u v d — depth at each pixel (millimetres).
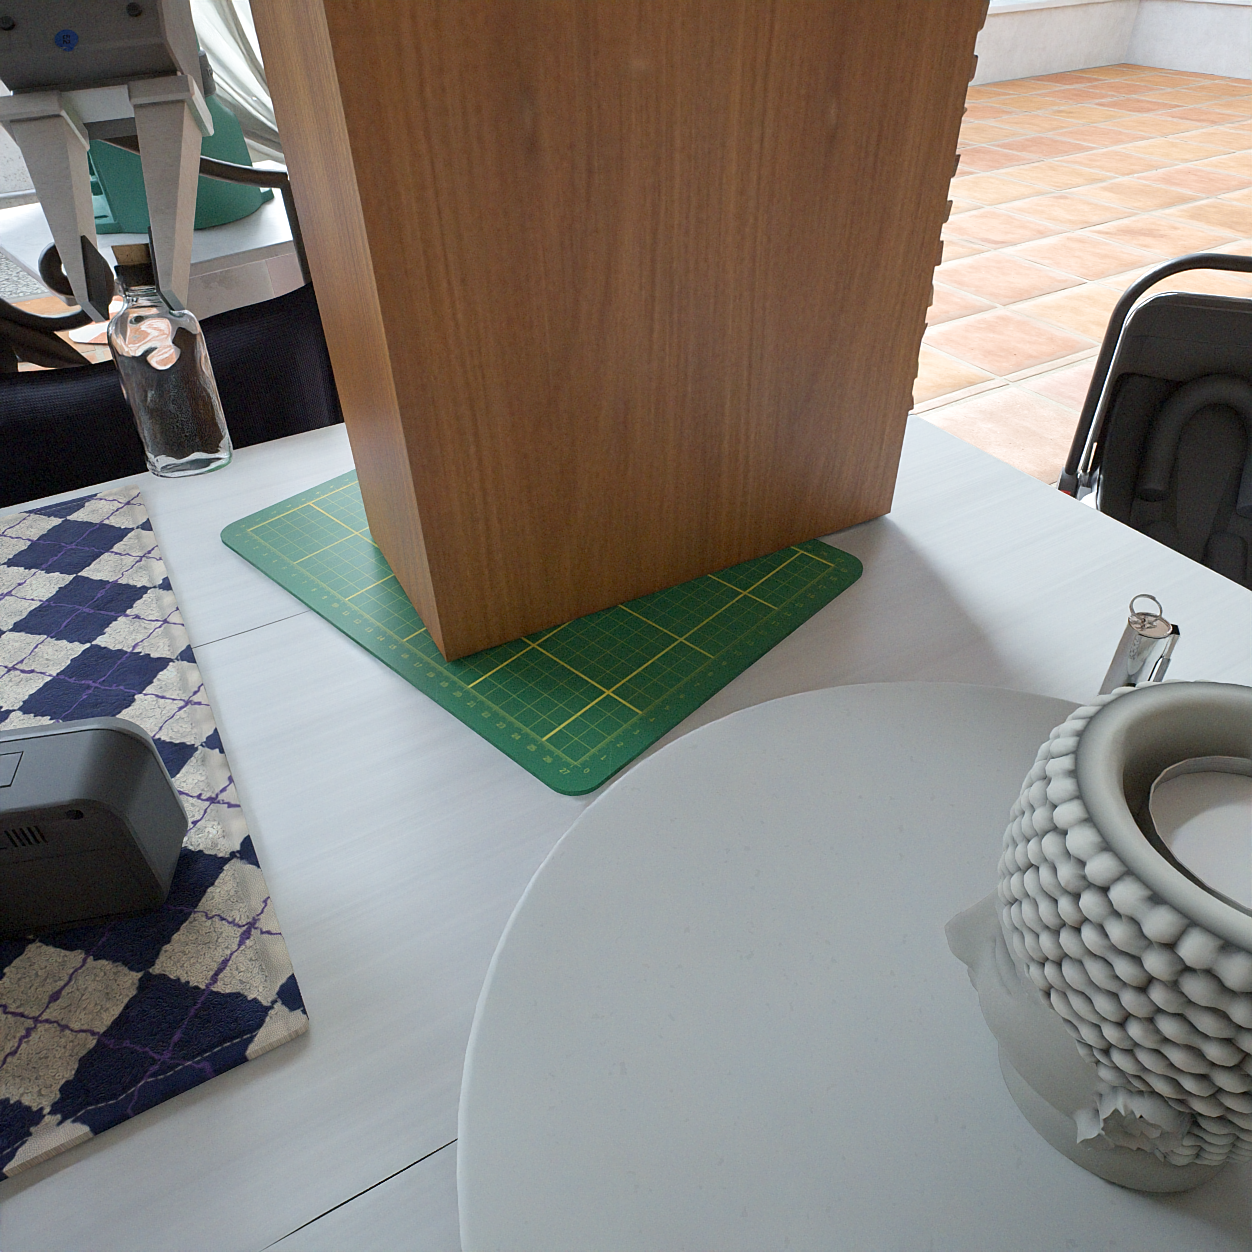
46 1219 257
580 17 307
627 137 337
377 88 291
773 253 394
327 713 413
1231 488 1643
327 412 700
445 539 394
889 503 522
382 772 385
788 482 474
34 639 454
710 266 383
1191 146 4517
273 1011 299
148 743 318
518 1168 207
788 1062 224
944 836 275
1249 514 1601
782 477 470
